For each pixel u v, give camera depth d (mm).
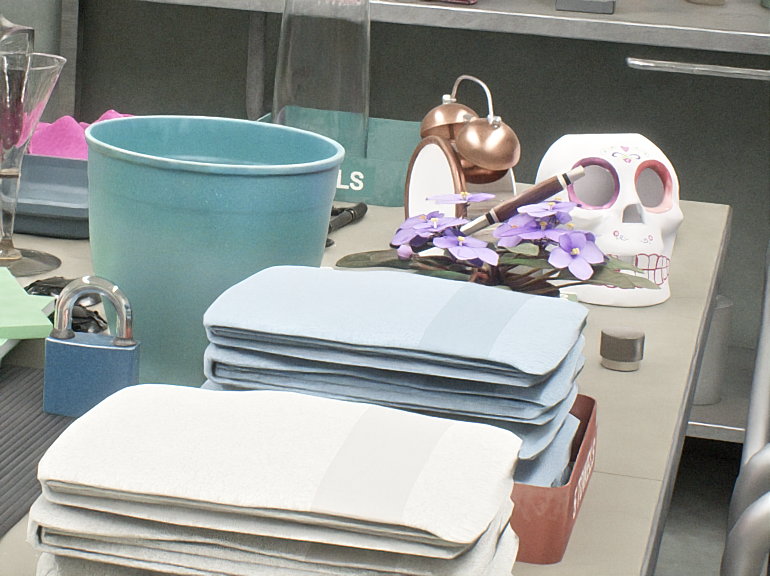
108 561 979
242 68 4267
